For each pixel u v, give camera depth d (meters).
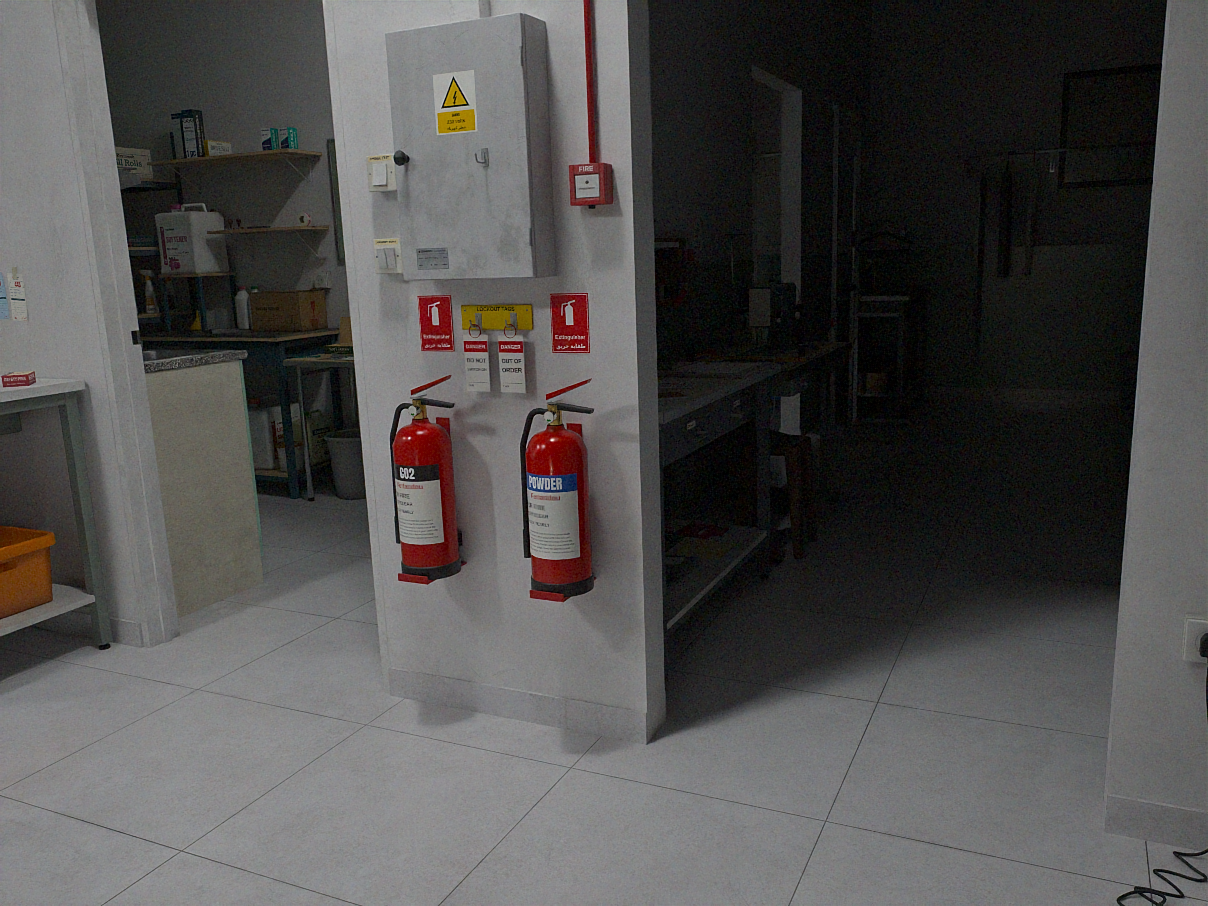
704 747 2.463
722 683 2.822
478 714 2.683
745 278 5.029
